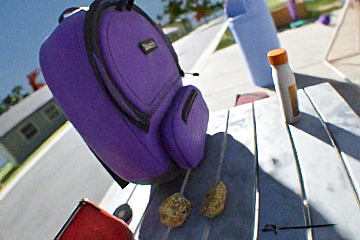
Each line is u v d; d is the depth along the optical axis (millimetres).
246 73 2287
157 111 274
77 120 234
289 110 278
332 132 221
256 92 1203
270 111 356
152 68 281
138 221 292
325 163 193
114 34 218
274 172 236
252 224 192
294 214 170
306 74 1483
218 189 229
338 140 204
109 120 220
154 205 309
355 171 156
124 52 227
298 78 1509
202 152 312
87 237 201
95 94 205
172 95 341
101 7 204
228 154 324
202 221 234
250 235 181
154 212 294
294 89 254
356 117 208
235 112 429
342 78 1124
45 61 205
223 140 367
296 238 146
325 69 1361
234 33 1592
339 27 1161
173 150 266
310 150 225
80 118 231
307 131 255
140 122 227
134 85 230
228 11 1545
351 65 1164
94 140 242
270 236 166
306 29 2599
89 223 214
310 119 271
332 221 135
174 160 286
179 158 276
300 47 2079
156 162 263
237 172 277
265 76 1638
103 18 205
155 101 275
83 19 182
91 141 246
